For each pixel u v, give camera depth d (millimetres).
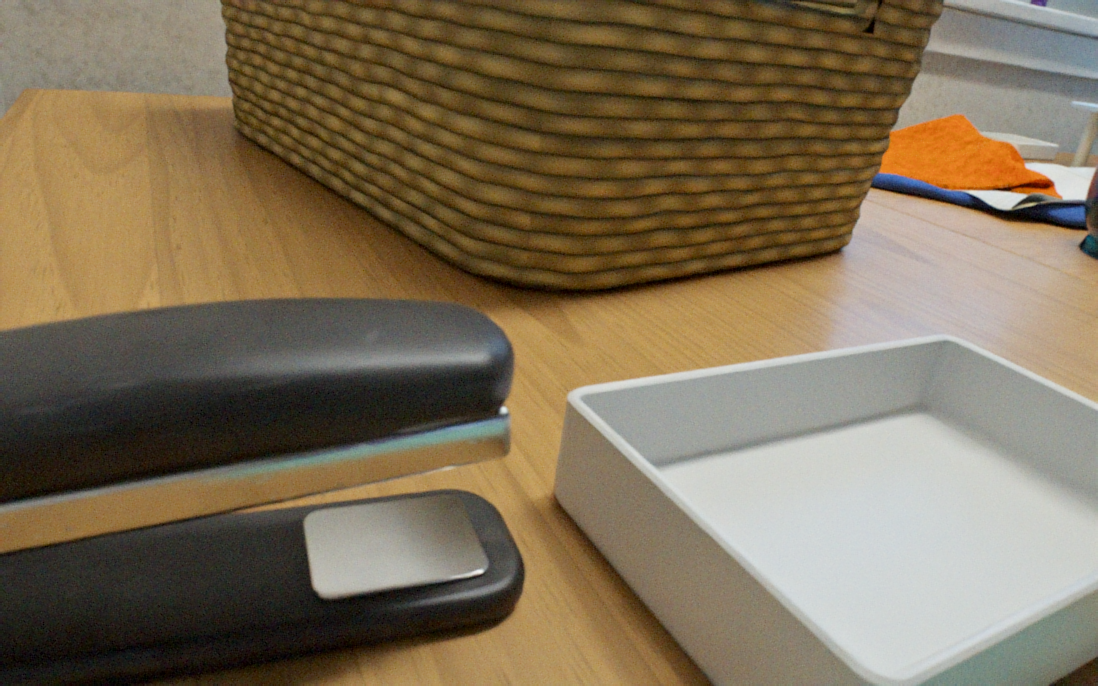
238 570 145
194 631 130
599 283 329
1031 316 386
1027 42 1125
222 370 114
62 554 142
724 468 210
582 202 306
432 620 144
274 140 475
